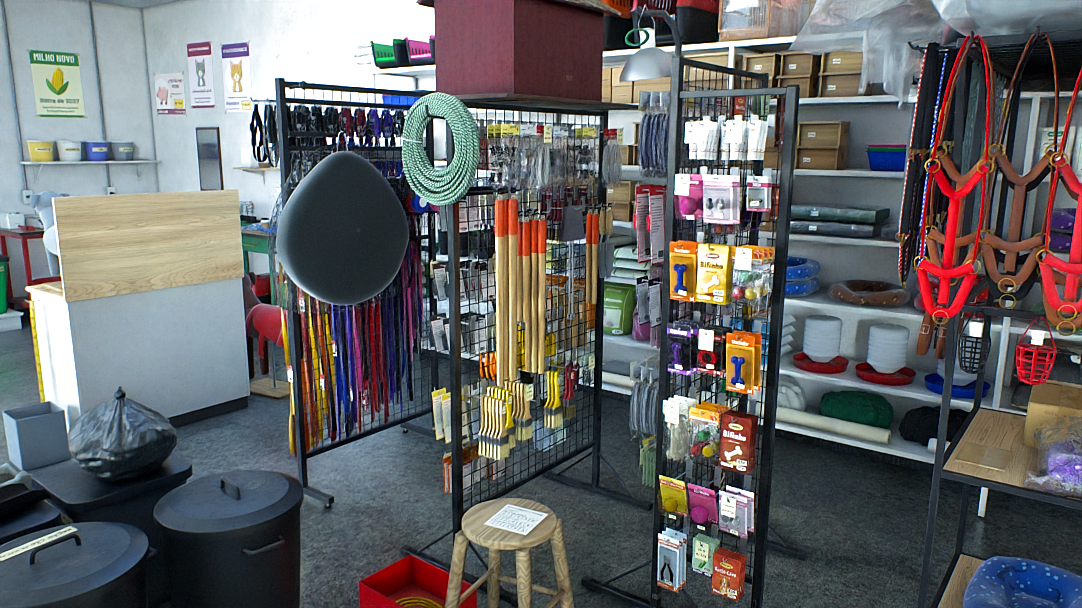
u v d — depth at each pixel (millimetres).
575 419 3549
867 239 3562
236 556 2305
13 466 3927
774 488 3731
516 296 2731
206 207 4421
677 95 2350
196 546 2279
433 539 3227
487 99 2599
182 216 4316
